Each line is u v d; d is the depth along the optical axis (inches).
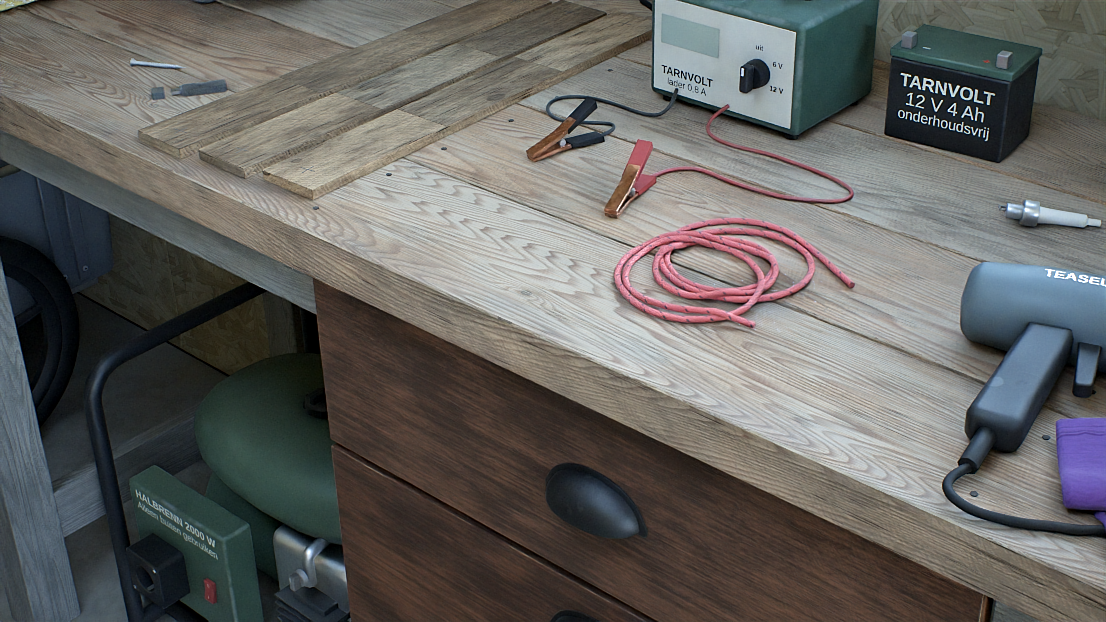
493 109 59.34
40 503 83.78
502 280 48.62
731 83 57.16
